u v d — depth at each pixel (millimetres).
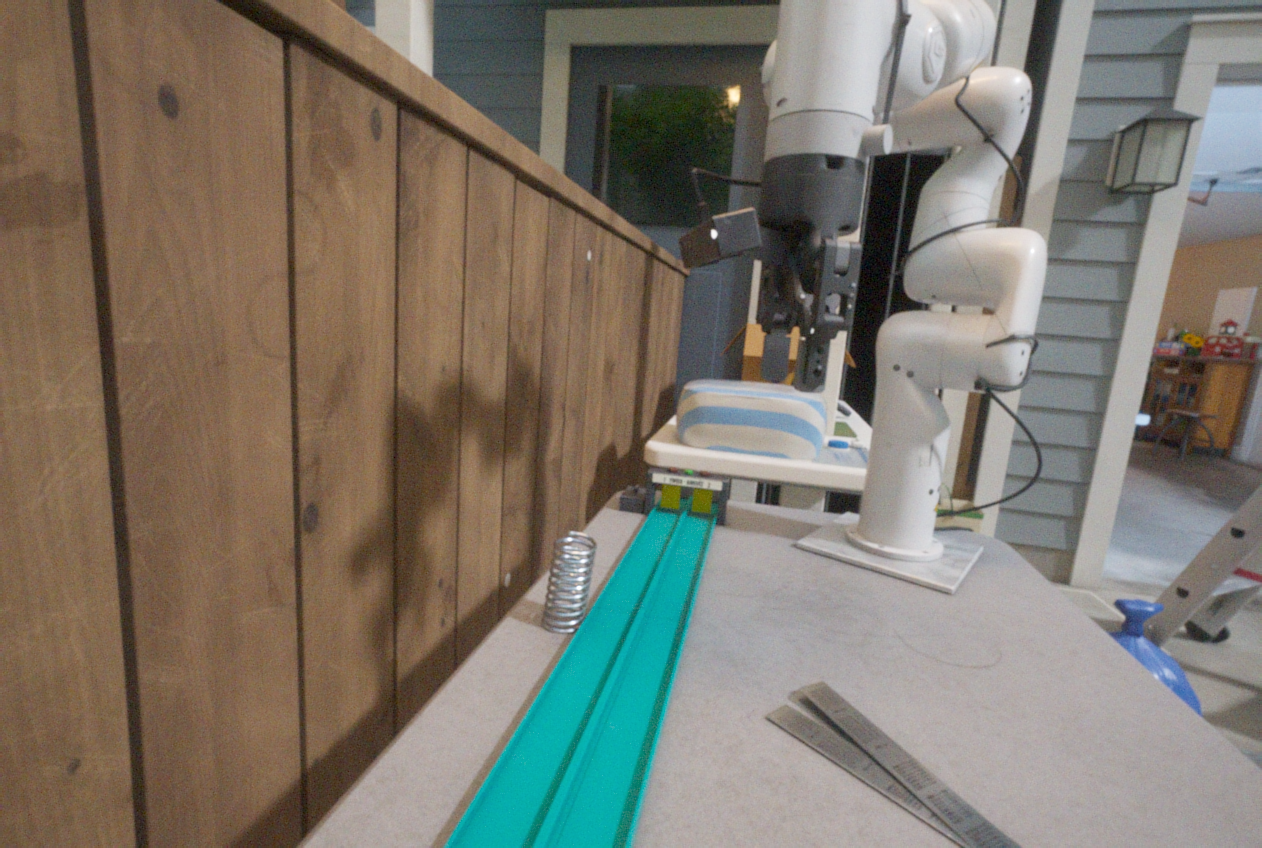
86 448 357
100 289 362
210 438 437
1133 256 2470
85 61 340
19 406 323
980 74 714
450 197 723
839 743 432
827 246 398
